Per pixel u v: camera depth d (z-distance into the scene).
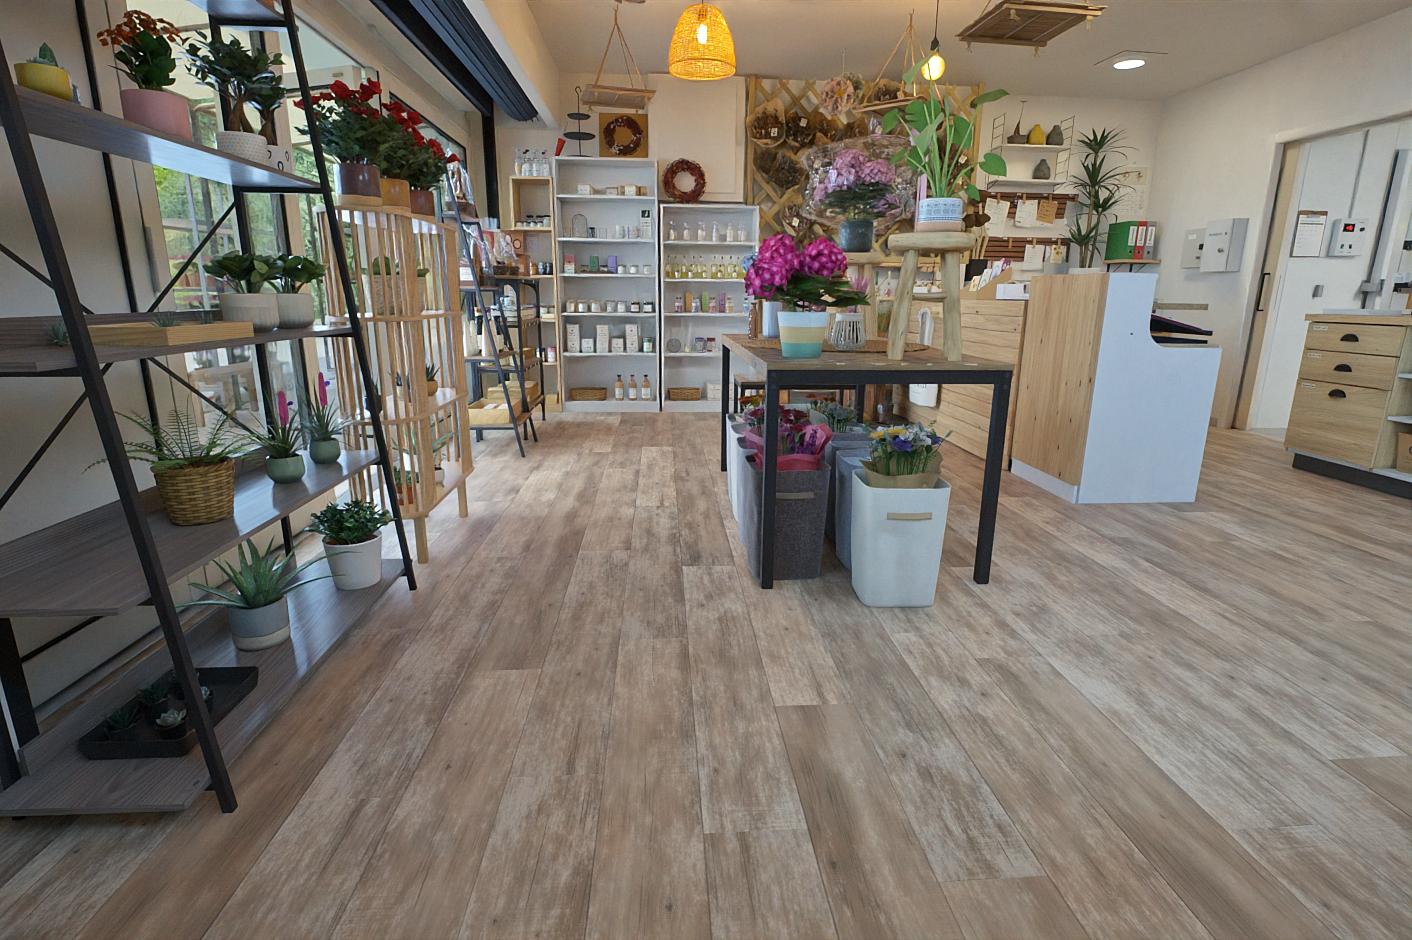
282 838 1.267
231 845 1.249
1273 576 2.521
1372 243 5.162
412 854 1.236
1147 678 1.835
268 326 1.813
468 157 5.414
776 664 1.890
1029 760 1.506
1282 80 4.853
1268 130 4.973
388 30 3.721
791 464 2.353
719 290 5.951
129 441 1.953
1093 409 3.286
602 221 5.746
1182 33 4.491
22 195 1.623
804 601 2.281
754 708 1.688
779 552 2.419
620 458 4.229
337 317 2.217
